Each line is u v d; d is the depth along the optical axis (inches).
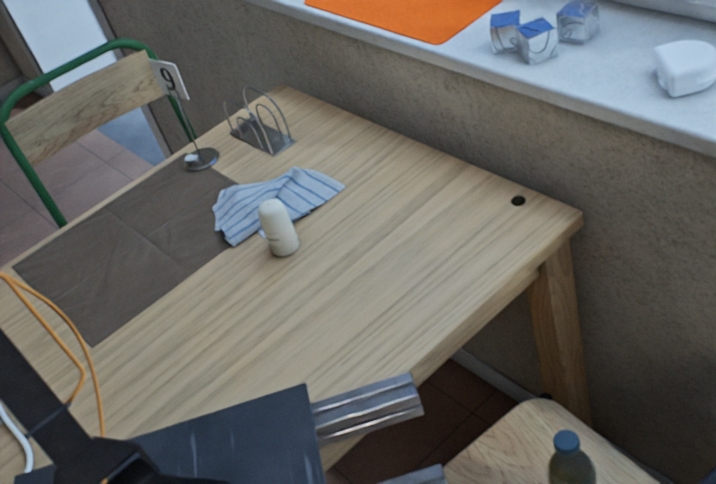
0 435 48.29
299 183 58.94
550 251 49.49
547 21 49.67
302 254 53.46
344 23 59.75
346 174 58.56
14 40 138.16
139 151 125.44
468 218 52.17
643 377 60.16
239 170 62.08
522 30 49.62
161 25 88.29
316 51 67.43
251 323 49.99
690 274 50.12
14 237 116.58
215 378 47.46
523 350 71.08
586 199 53.13
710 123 42.22
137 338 51.44
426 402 79.56
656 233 50.19
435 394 79.98
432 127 61.35
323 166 59.91
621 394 63.67
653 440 64.18
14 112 144.24
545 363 58.56
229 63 81.22
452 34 54.57
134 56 76.92
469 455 53.45
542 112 51.36
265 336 48.92
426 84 58.73
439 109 59.34
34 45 133.73
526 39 48.94
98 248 59.11
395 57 59.63
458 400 78.85
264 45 73.55
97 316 53.79
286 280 52.03
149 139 127.29
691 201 46.57
